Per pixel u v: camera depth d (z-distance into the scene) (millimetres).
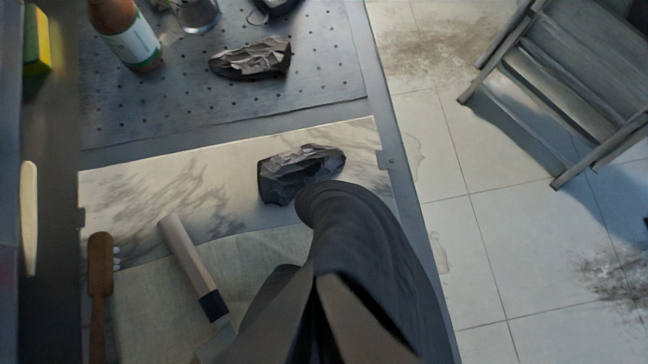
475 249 1397
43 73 593
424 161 1489
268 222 512
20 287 507
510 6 1669
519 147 1497
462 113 1539
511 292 1354
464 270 1378
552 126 1517
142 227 514
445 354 222
